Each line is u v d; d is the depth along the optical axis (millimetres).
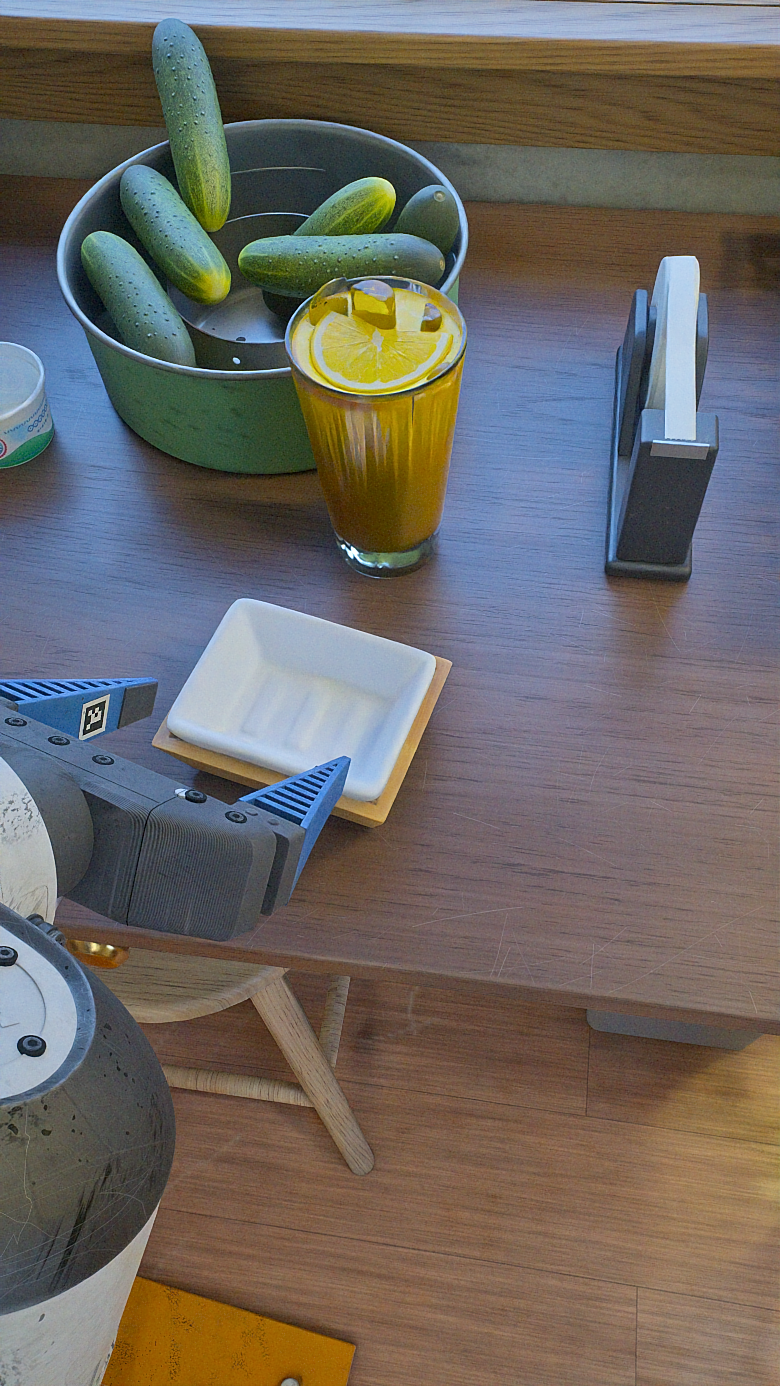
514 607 612
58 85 799
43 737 377
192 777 560
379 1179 1136
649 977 495
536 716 572
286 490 667
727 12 695
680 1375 1035
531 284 764
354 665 553
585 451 675
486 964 501
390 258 630
